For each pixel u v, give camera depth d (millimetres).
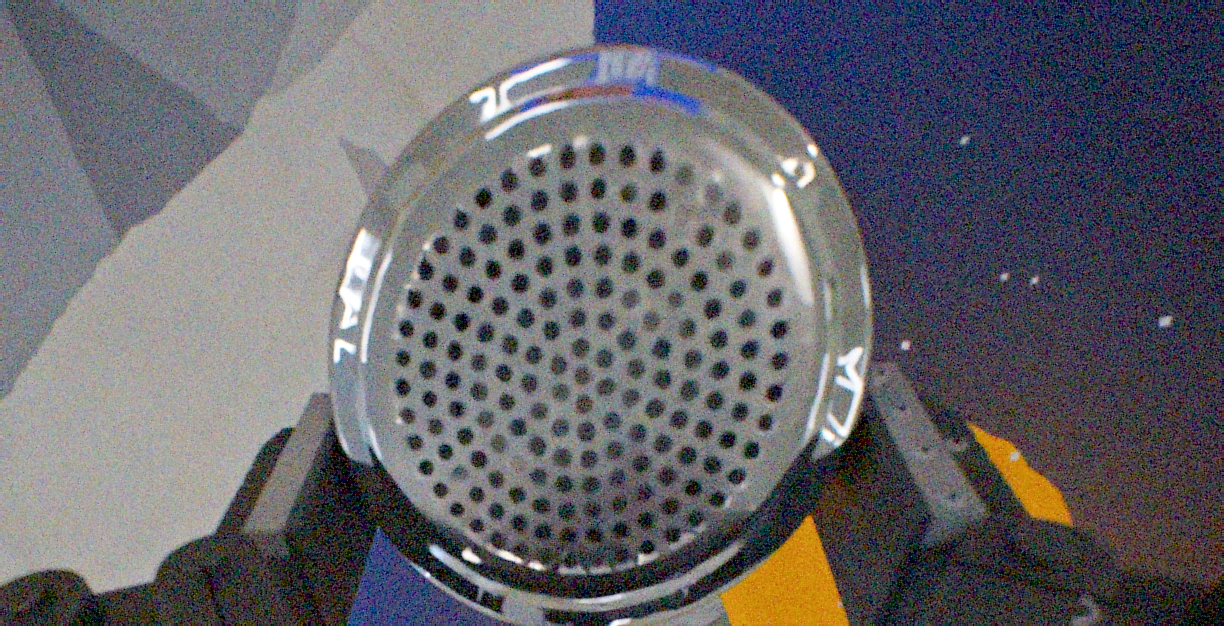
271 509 93
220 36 175
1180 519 174
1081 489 175
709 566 97
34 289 196
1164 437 170
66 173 187
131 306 194
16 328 200
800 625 191
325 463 100
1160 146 157
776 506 94
